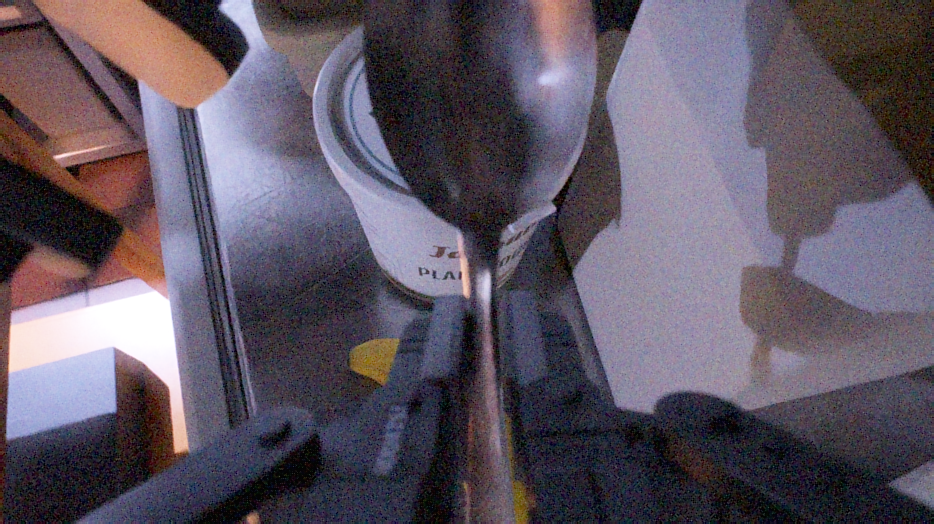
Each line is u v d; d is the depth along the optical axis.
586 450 0.070
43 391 0.887
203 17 0.074
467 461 0.100
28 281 1.296
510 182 0.107
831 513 0.059
